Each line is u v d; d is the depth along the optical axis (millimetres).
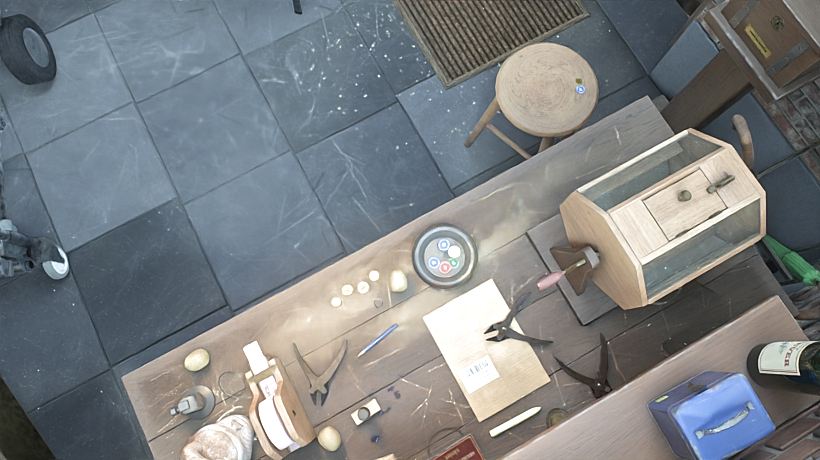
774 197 1923
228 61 2271
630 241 977
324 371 1237
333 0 2330
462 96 2227
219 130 2204
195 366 1201
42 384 1990
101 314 2044
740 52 1386
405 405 1219
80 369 2001
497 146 2178
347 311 1267
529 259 1290
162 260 2088
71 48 2291
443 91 2233
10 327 2037
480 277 1281
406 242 1301
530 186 1329
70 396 1980
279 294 1277
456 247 1291
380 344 1249
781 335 934
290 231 2109
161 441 1207
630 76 2240
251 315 1266
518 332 1248
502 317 1256
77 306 2052
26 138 2203
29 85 2255
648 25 2290
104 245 2103
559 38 2281
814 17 1212
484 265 1288
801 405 909
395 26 2300
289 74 2255
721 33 1411
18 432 1854
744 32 1369
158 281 2070
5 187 2159
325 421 1214
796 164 1761
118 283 2070
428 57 2262
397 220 2114
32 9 2334
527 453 896
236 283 2066
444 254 1292
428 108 2217
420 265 1270
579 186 1328
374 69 2257
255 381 1182
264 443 1069
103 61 2276
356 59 2268
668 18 2297
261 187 2149
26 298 2060
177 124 2211
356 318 1263
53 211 2135
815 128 1637
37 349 2018
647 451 895
